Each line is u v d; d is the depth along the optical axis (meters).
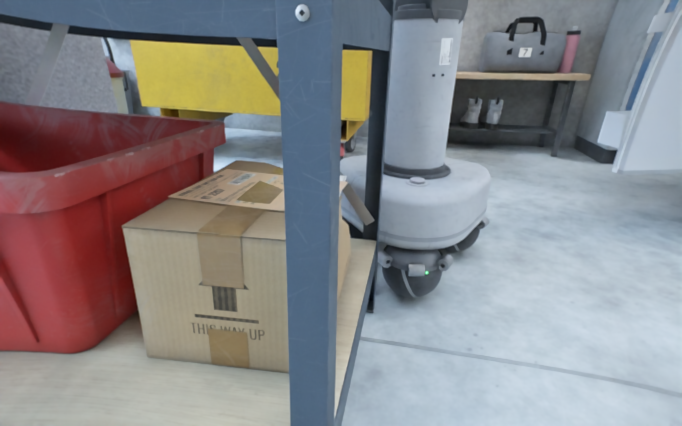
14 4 0.271
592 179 1.899
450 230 0.845
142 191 0.553
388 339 0.789
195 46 1.815
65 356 0.511
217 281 0.447
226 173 0.633
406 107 0.883
